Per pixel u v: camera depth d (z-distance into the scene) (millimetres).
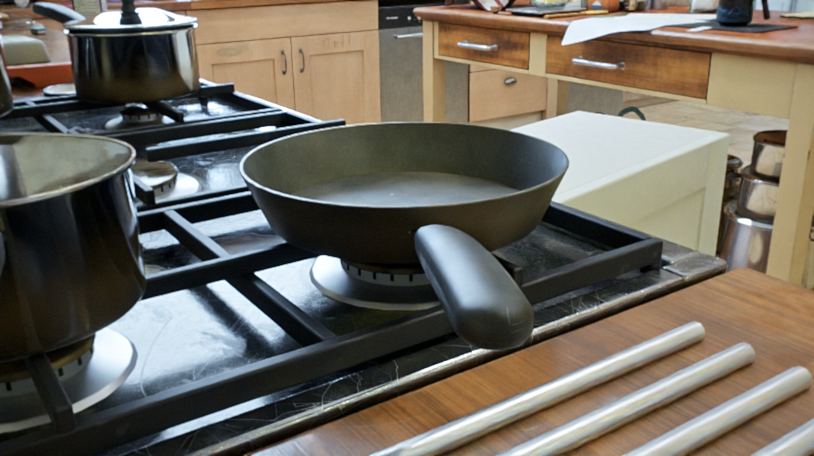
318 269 553
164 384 417
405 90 4245
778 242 1937
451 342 435
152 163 766
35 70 1279
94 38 934
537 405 373
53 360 402
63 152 455
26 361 375
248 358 442
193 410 360
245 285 481
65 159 457
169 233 598
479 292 261
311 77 3907
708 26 2104
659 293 503
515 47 2582
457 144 625
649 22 2214
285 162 584
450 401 388
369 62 4062
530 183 568
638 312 477
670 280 510
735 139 4693
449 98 4426
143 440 370
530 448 335
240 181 777
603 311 475
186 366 435
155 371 430
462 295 262
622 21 2260
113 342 454
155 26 941
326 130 617
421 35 4133
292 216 462
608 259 500
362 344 405
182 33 978
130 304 403
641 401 370
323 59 3918
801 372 390
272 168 569
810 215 1908
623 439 356
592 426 352
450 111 4455
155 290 455
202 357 444
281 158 582
